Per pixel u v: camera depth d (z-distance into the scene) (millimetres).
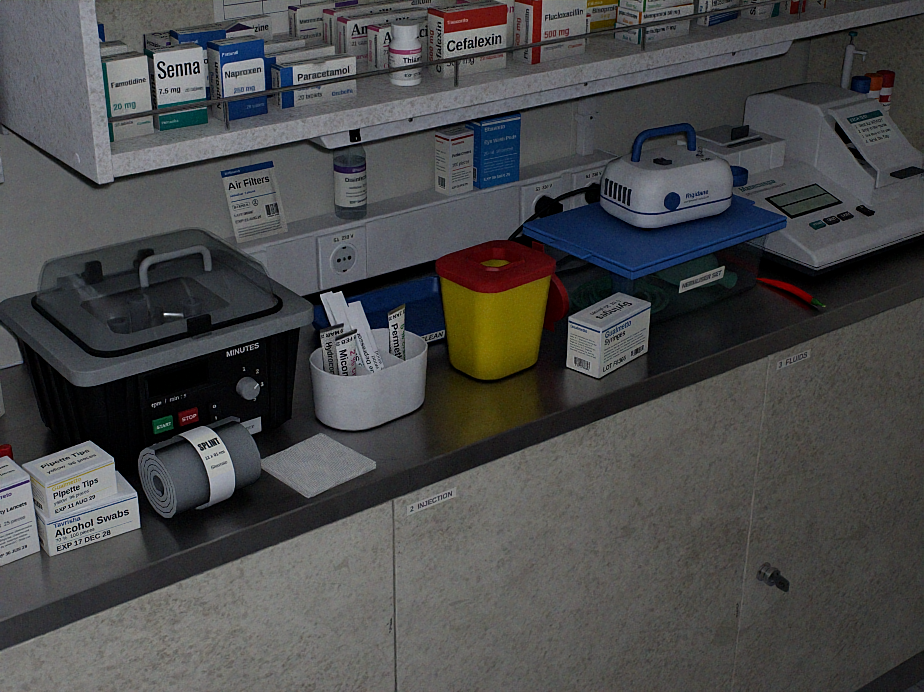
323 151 2083
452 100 1713
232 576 1565
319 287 2082
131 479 1625
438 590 1784
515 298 1812
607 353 1864
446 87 1718
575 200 2342
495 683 1922
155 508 1550
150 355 1546
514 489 1806
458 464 1704
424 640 1801
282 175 2054
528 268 1818
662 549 2053
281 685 1672
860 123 2323
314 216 2115
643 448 1941
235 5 1904
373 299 2056
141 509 1567
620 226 2058
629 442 1918
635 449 1931
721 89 2575
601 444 1882
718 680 2276
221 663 1601
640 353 1930
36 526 1478
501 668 1919
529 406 1796
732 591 2208
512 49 1754
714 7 2026
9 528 1456
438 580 1778
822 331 2082
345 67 1655
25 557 1480
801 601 2349
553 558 1905
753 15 2069
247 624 1604
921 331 2281
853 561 2409
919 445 2408
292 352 1677
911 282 2184
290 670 1673
